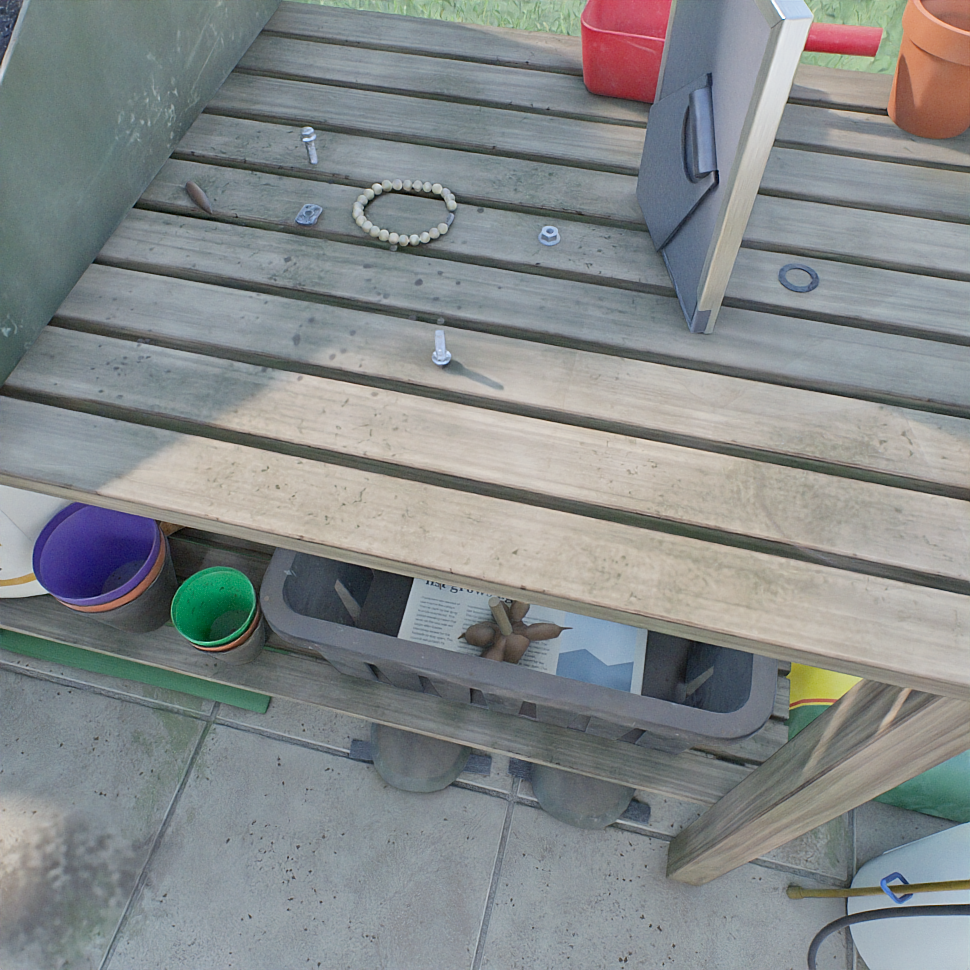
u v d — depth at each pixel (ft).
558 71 2.093
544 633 2.965
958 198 1.788
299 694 3.039
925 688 1.237
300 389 1.517
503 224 1.759
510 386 1.515
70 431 1.470
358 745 3.732
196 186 1.801
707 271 1.443
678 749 2.799
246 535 1.389
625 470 1.410
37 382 1.533
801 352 1.551
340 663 2.912
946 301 1.620
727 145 1.297
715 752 2.921
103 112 1.649
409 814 3.577
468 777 3.662
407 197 1.811
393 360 1.552
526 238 1.734
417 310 1.626
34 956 3.302
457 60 2.106
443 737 2.969
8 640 4.017
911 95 1.842
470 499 1.381
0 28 2.035
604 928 3.337
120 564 3.200
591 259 1.697
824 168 1.849
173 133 1.896
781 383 1.544
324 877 3.445
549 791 3.514
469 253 1.713
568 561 1.315
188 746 3.750
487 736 2.947
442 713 2.994
